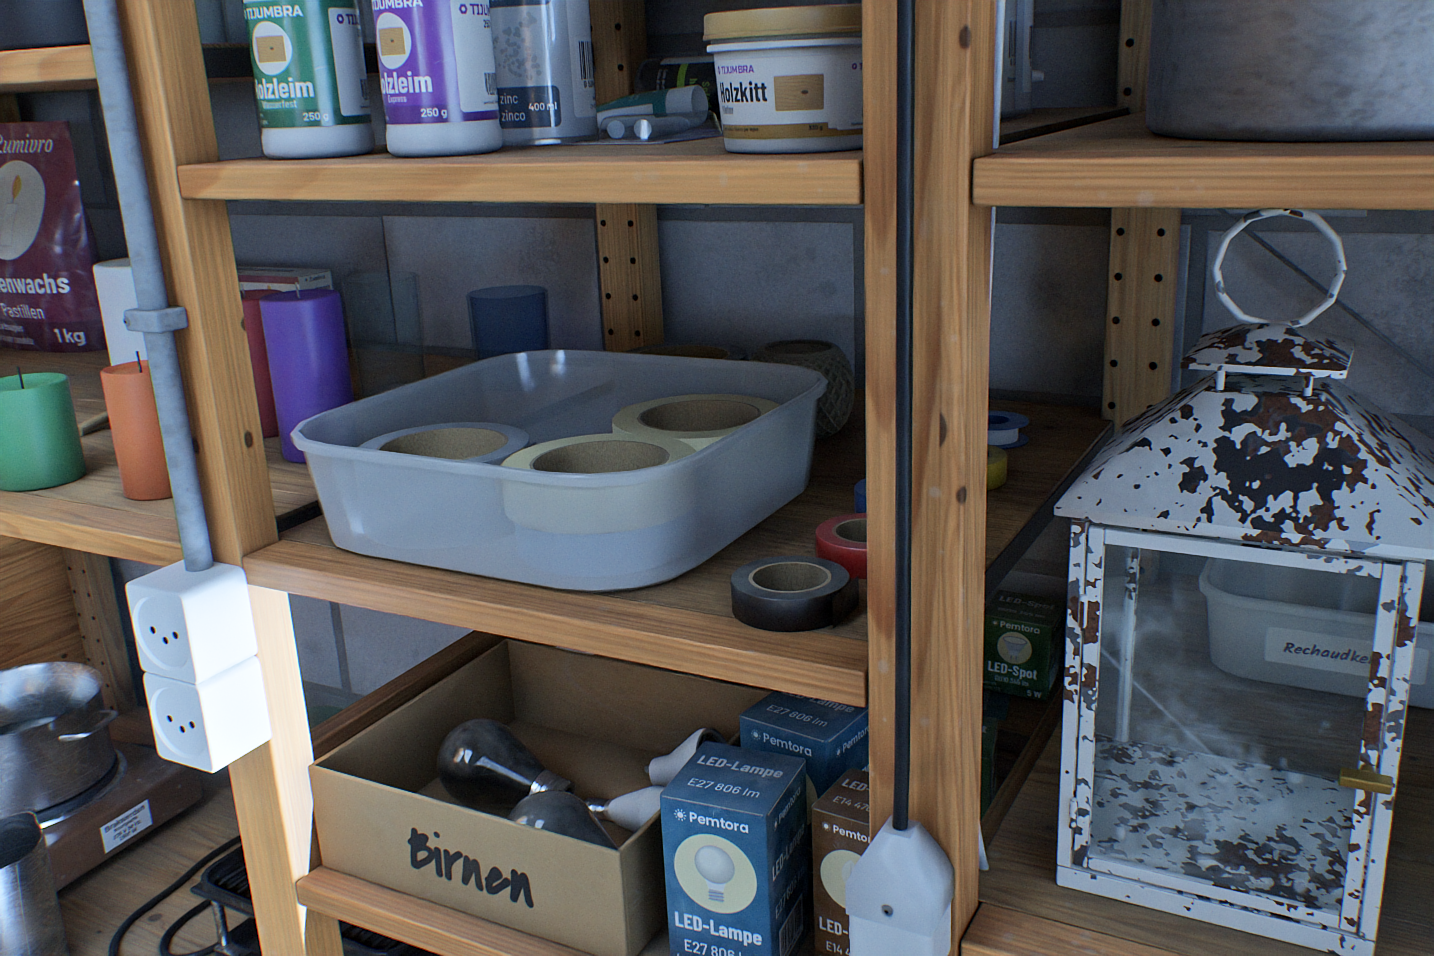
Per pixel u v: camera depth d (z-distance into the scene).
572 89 0.733
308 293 0.947
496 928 0.775
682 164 0.550
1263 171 0.445
